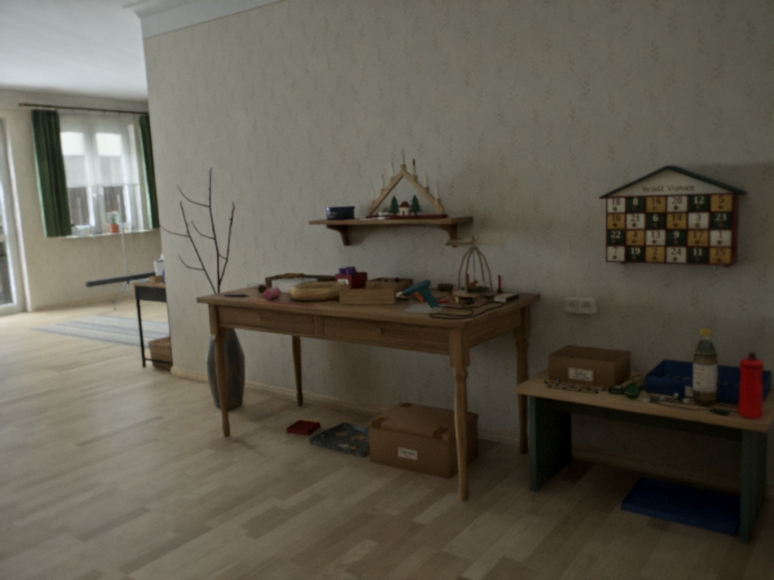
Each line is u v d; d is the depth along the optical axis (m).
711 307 2.721
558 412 2.973
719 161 2.630
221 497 2.909
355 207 3.722
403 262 3.584
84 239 8.543
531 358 3.223
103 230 8.871
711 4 2.571
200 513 2.773
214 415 3.994
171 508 2.830
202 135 4.381
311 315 3.123
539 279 3.141
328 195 3.825
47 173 7.908
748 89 2.539
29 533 2.677
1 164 7.805
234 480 3.075
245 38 4.031
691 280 2.751
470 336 2.742
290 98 3.889
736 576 2.179
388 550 2.424
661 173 2.663
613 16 2.784
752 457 2.345
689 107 2.665
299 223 3.987
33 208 8.020
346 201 3.754
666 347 2.847
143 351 5.185
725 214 2.538
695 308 2.757
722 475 2.779
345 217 3.589
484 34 3.129
